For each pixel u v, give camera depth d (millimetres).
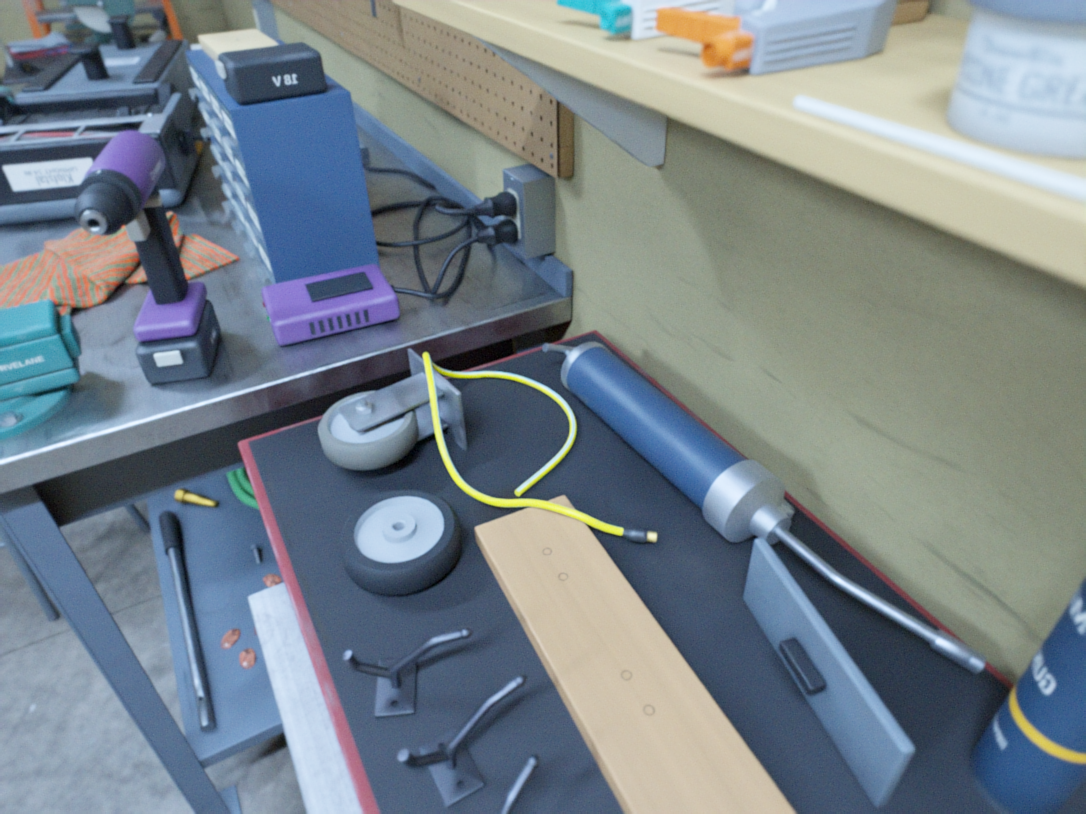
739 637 572
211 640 1377
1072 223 216
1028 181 231
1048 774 428
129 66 1591
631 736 490
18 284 1055
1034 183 230
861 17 350
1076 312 443
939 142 253
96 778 1374
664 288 820
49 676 1547
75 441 786
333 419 730
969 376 519
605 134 704
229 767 1386
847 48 358
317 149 959
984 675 543
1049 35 234
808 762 493
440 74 1134
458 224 1221
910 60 365
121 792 1352
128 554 1814
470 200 1214
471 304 1005
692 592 607
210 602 1447
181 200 1296
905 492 604
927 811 467
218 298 1031
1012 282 472
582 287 991
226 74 887
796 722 516
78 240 1109
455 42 1049
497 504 680
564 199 960
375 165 1457
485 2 526
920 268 527
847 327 604
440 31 1084
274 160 940
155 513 1646
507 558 615
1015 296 473
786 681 541
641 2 400
